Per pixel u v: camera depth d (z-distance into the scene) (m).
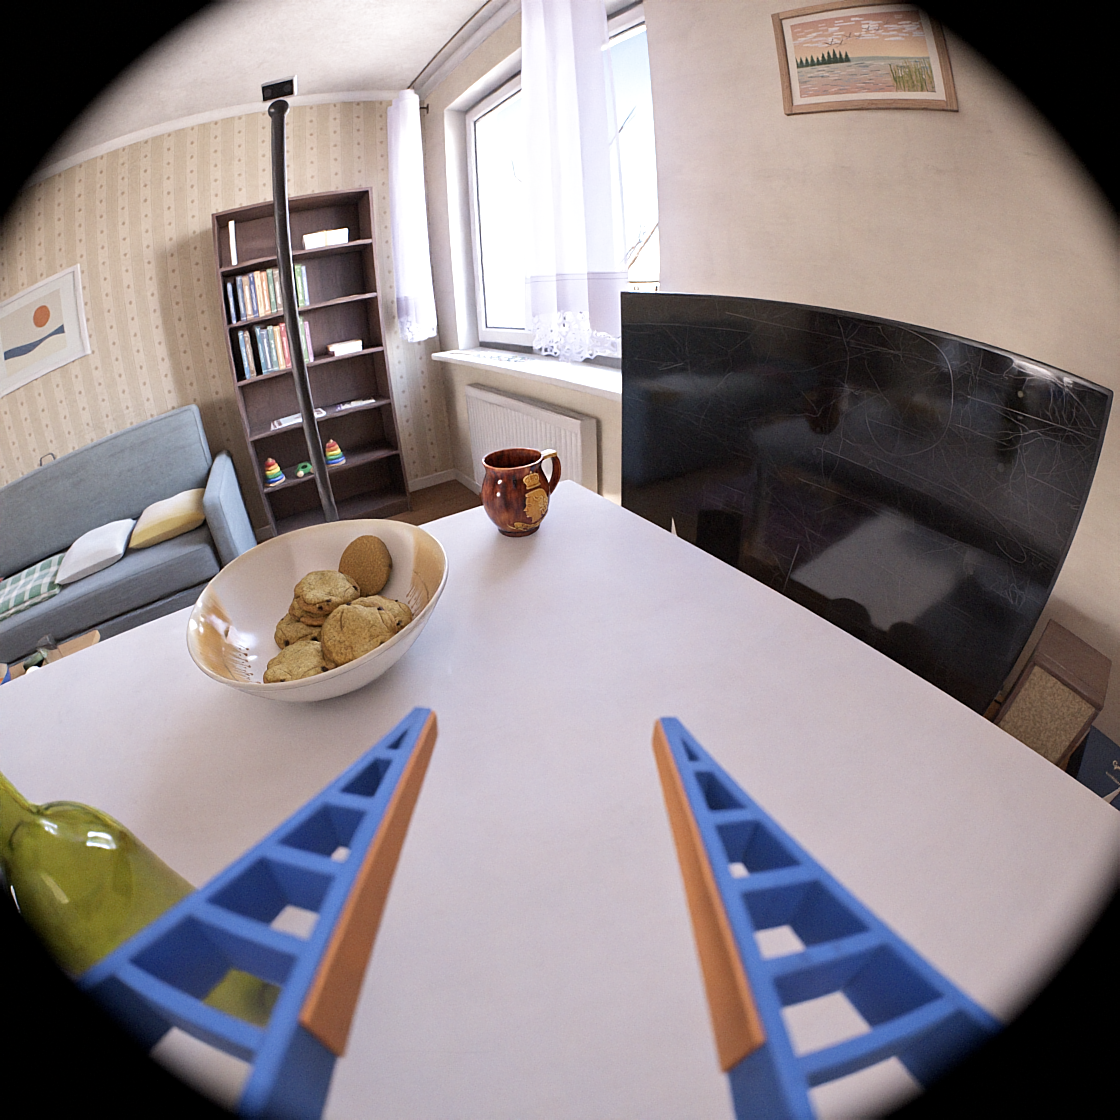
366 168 1.928
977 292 0.556
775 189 0.805
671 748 0.092
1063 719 0.401
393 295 2.377
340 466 2.355
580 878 0.280
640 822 0.317
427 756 0.095
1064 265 0.382
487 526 0.729
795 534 0.817
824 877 0.054
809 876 0.055
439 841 0.306
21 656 1.112
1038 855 0.200
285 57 1.052
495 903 0.264
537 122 0.964
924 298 0.654
